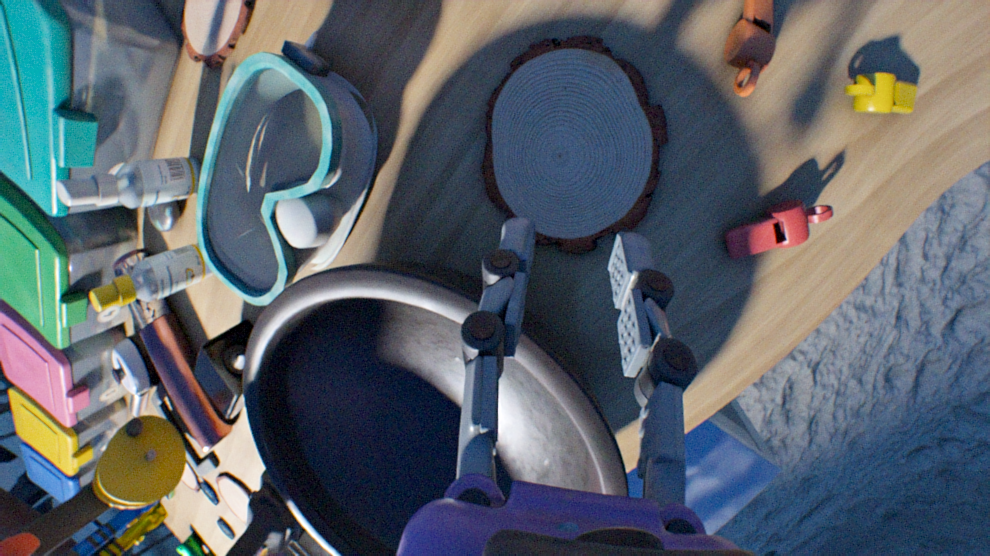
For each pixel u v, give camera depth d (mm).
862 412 887
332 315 185
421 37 189
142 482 280
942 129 137
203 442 286
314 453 216
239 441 342
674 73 169
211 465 363
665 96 173
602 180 185
